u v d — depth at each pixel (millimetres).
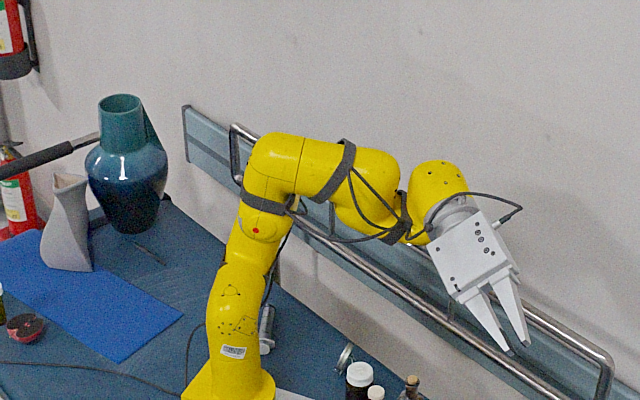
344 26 1742
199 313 1859
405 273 1835
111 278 1946
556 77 1403
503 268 1178
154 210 2057
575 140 1418
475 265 1195
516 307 1149
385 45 1674
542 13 1379
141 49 2395
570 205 1473
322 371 1725
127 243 2050
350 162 1262
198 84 2234
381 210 1301
